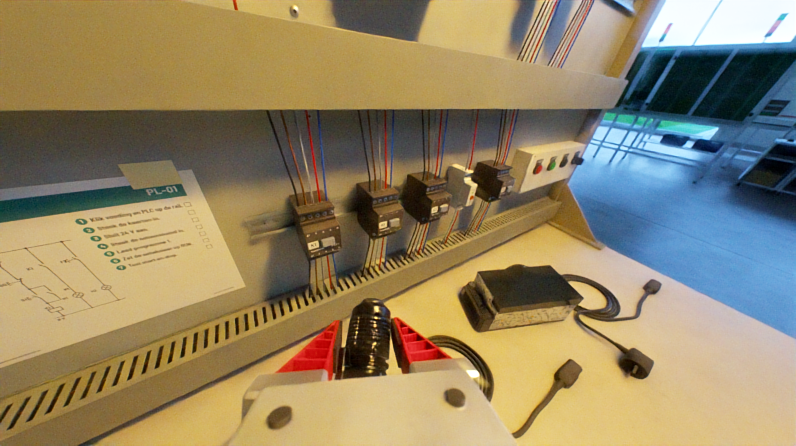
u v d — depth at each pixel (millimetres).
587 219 2445
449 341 433
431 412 64
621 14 513
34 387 259
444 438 56
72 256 222
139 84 158
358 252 439
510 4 346
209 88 177
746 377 422
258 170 273
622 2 481
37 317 231
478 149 479
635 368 393
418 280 512
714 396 391
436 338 439
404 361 113
